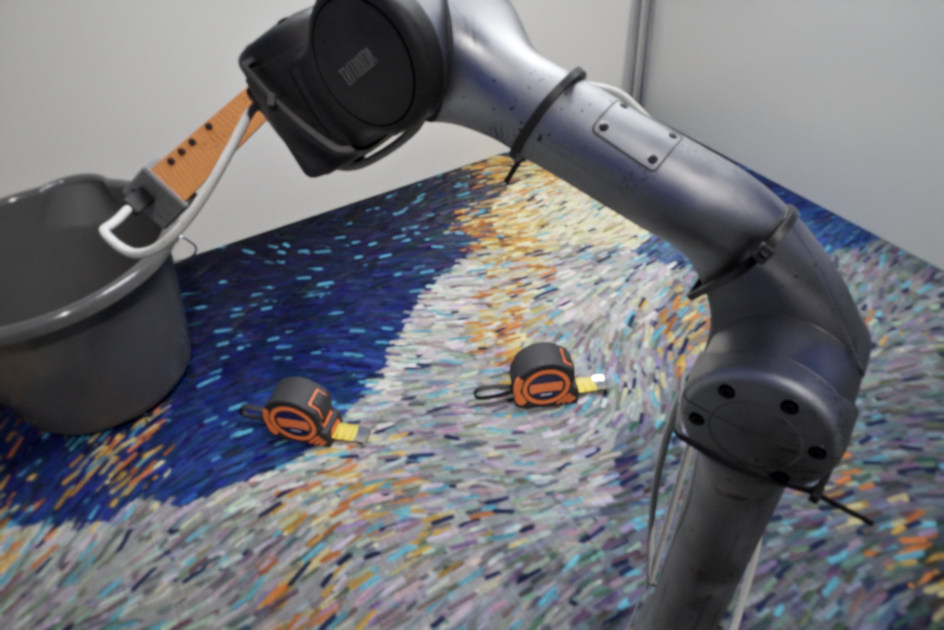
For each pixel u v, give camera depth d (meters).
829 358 0.275
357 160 0.343
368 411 0.931
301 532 0.795
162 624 0.721
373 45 0.268
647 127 0.265
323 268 1.190
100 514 0.831
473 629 0.697
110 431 0.933
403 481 0.840
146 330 0.868
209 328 1.086
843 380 0.273
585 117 0.266
